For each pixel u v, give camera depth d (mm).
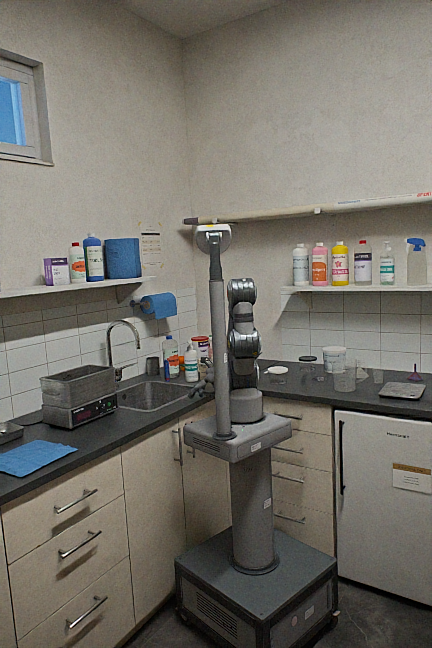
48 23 2207
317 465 2267
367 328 2630
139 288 2772
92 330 2478
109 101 2532
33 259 2185
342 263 2511
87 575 1730
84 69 2388
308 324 2815
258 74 2767
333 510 2262
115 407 2103
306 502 2328
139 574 1963
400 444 2024
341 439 2120
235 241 3011
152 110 2812
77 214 2383
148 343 2839
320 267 2574
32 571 1537
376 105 2447
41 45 2181
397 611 2094
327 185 2644
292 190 2758
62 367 2328
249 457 1866
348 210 2455
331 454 2219
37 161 2167
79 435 1869
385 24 2370
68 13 2297
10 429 1953
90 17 2408
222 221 2803
